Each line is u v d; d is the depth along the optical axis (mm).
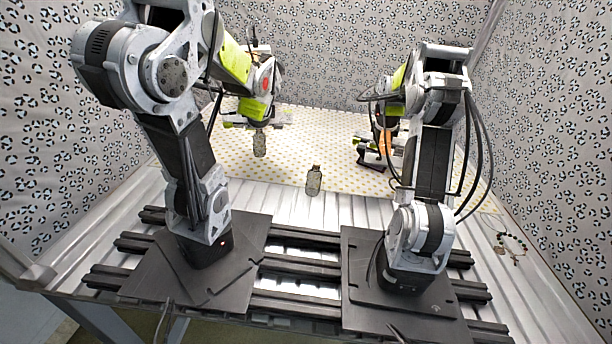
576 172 510
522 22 710
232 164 712
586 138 500
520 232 610
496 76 787
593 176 478
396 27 880
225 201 383
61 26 427
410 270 379
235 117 555
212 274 403
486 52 853
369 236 509
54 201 456
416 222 335
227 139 815
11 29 361
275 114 574
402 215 356
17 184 395
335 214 613
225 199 381
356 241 484
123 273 405
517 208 640
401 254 392
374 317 384
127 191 593
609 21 488
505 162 701
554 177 554
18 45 371
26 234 417
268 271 454
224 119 548
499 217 655
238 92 405
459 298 447
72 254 453
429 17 852
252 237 478
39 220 435
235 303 380
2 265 365
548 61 610
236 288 398
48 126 428
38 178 424
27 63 386
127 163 623
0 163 369
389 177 737
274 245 511
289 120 578
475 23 850
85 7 464
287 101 1096
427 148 364
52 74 423
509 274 515
